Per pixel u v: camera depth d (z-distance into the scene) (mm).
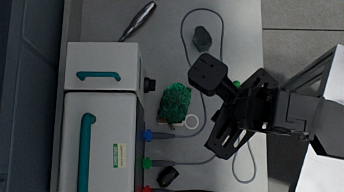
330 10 1815
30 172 644
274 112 432
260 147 826
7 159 551
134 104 625
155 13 892
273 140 1683
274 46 1776
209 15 891
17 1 582
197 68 504
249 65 865
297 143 1680
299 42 1780
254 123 479
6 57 546
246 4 897
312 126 421
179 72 862
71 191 592
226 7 895
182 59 868
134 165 609
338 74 863
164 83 856
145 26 885
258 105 474
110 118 616
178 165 818
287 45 1777
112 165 601
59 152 726
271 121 439
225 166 818
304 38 1784
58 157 723
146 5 865
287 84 1261
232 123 536
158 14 891
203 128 825
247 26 885
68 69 634
